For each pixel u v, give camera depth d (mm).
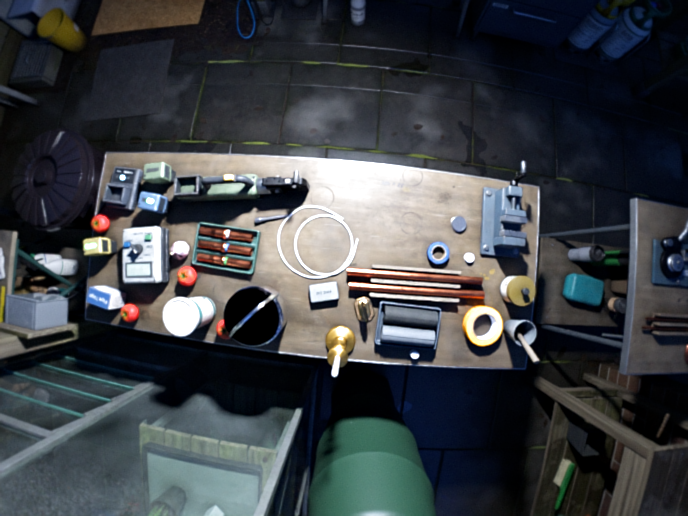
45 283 1293
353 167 827
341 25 1683
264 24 1683
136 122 1654
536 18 1348
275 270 814
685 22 1708
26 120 1659
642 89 1594
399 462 761
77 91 1666
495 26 1503
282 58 1670
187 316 681
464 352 805
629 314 761
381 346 806
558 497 1203
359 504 605
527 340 737
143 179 826
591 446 1187
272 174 826
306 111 1653
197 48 1674
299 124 1650
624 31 1382
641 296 752
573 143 1650
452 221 810
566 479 1207
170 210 822
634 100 1671
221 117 1654
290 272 814
